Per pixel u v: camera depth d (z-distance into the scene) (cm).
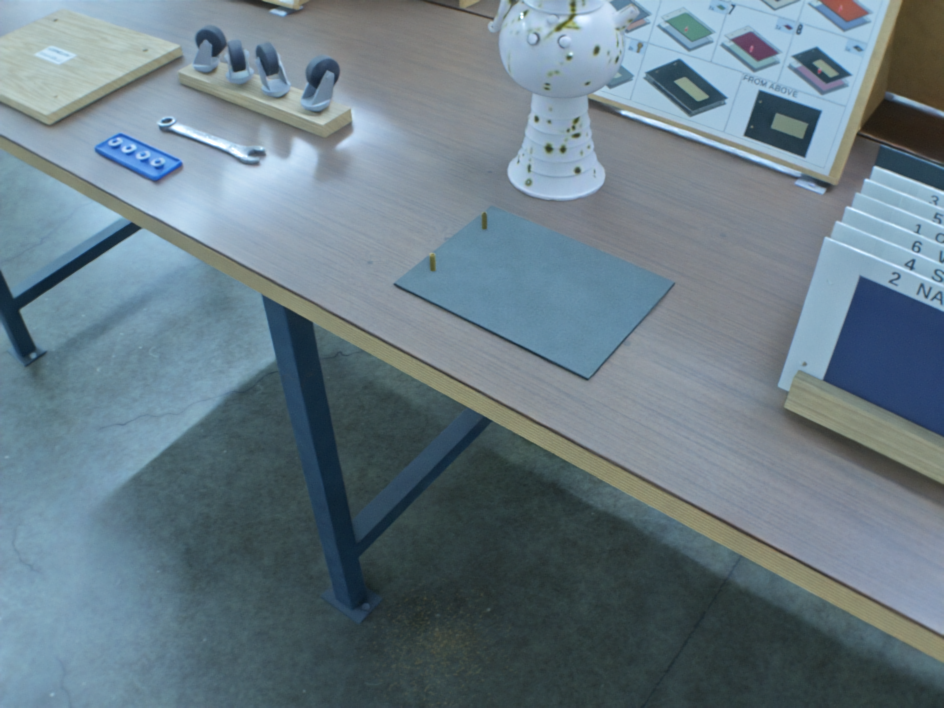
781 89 116.1
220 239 110.3
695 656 159.1
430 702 154.7
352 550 157.7
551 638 163.2
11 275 247.4
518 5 101.7
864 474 81.0
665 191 114.9
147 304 235.4
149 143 128.5
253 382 213.2
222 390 211.6
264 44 128.6
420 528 182.0
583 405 88.6
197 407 207.8
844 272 77.0
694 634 162.3
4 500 188.8
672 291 100.6
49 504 187.9
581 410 88.1
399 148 124.2
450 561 176.1
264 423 203.7
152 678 158.4
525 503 185.7
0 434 203.0
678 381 90.5
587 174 114.1
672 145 123.1
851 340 80.1
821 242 106.6
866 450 83.0
